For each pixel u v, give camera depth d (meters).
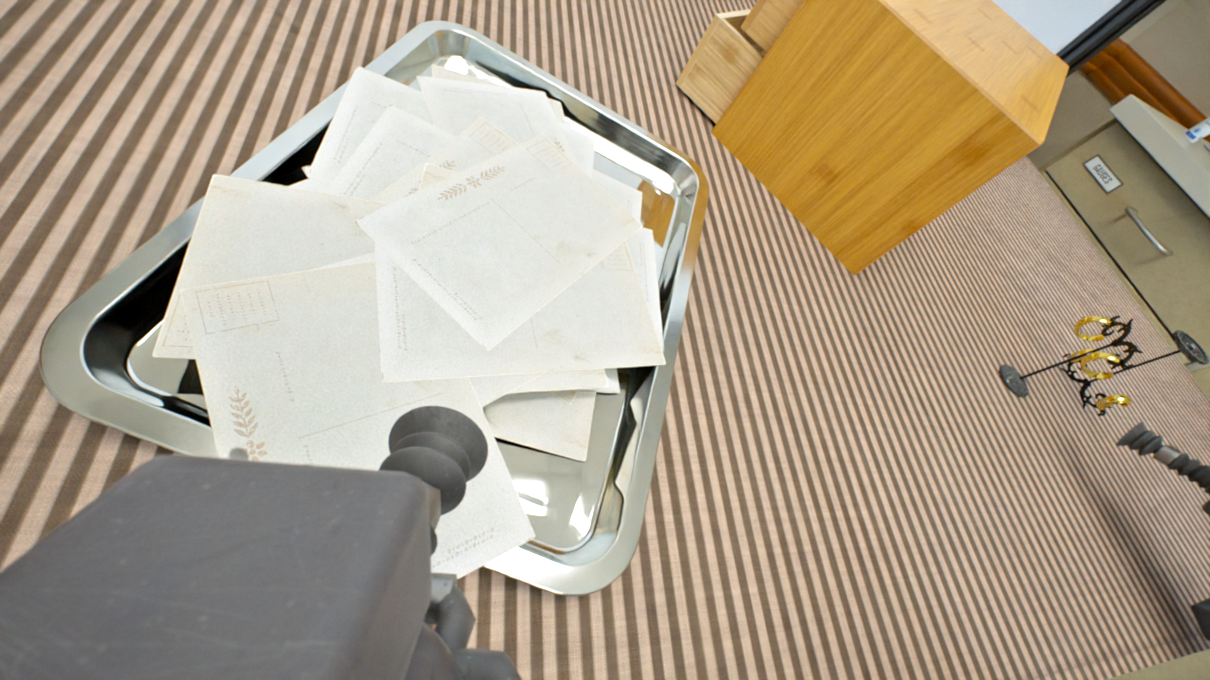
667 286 0.297
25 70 0.216
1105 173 0.958
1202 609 0.333
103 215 0.200
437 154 0.270
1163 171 0.886
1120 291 0.663
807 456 0.289
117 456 0.165
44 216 0.191
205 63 0.256
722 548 0.238
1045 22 0.719
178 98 0.239
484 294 0.233
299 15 0.300
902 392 0.357
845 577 0.258
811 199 0.401
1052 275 0.591
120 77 0.233
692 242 0.318
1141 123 0.904
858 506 0.286
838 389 0.330
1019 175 0.740
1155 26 1.353
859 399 0.333
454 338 0.216
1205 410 0.575
